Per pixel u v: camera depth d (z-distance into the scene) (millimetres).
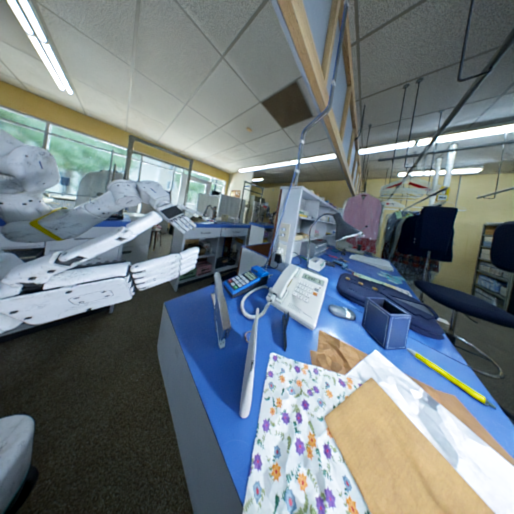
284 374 268
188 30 1177
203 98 1915
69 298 144
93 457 539
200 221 1825
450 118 716
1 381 696
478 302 983
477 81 538
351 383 266
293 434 195
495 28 906
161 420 654
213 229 1857
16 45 1567
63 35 1379
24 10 1183
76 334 966
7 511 358
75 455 537
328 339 362
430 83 1286
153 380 790
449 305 951
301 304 441
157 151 3910
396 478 170
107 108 2523
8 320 127
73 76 1892
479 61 1080
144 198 575
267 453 177
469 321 1926
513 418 812
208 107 2078
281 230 778
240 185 5340
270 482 158
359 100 1571
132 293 203
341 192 4448
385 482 166
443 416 239
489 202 2657
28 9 1141
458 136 1759
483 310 880
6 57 1753
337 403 233
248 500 146
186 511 471
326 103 735
